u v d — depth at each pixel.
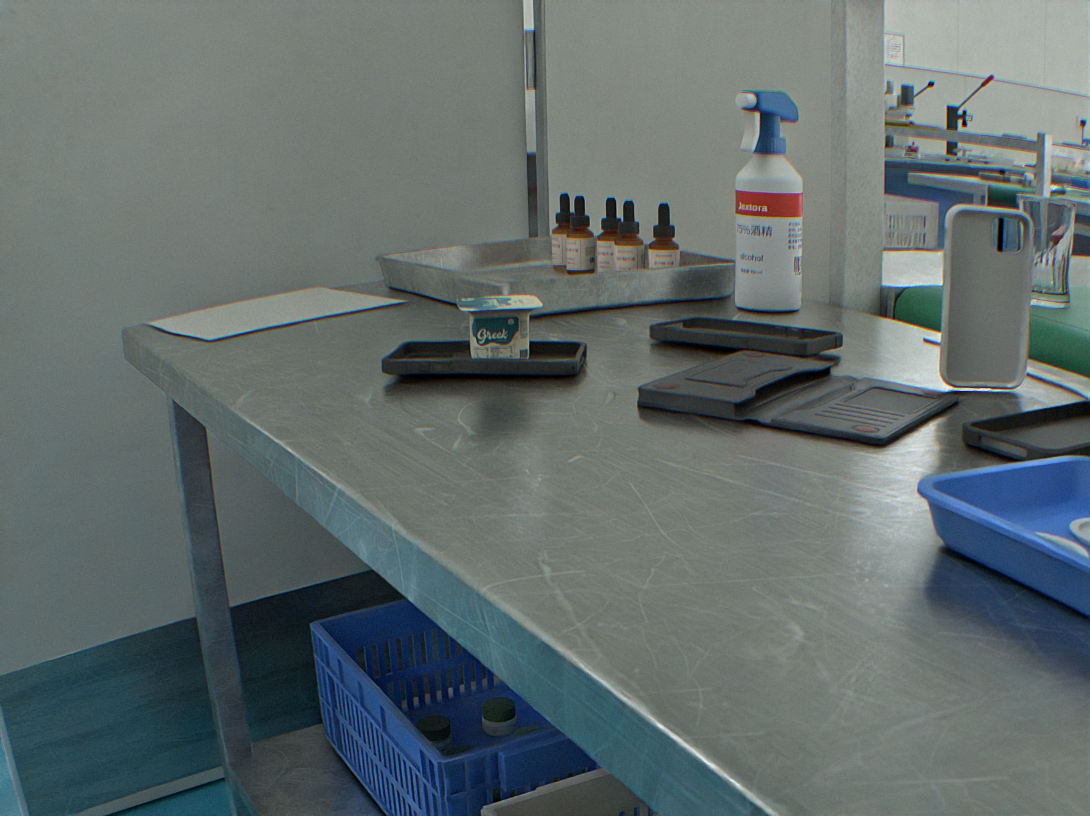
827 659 0.475
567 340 1.021
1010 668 0.469
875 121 1.114
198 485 1.366
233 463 1.643
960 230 0.813
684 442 0.734
